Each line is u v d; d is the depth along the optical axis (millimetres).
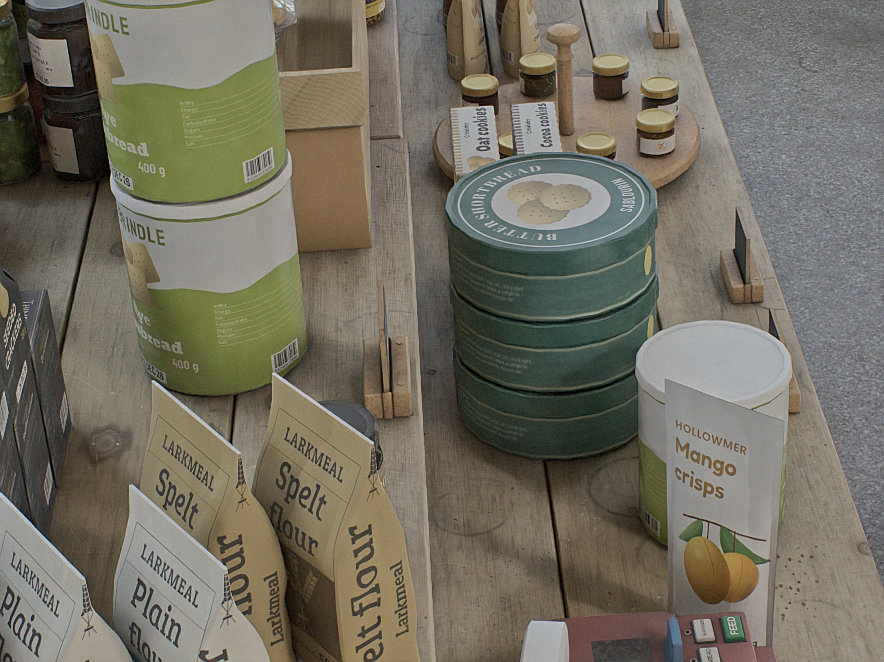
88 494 1460
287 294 1545
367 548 1183
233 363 1538
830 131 3895
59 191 1856
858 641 1695
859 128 3899
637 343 1903
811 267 3475
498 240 1838
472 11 2616
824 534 1818
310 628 1240
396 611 1218
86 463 1492
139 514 1126
